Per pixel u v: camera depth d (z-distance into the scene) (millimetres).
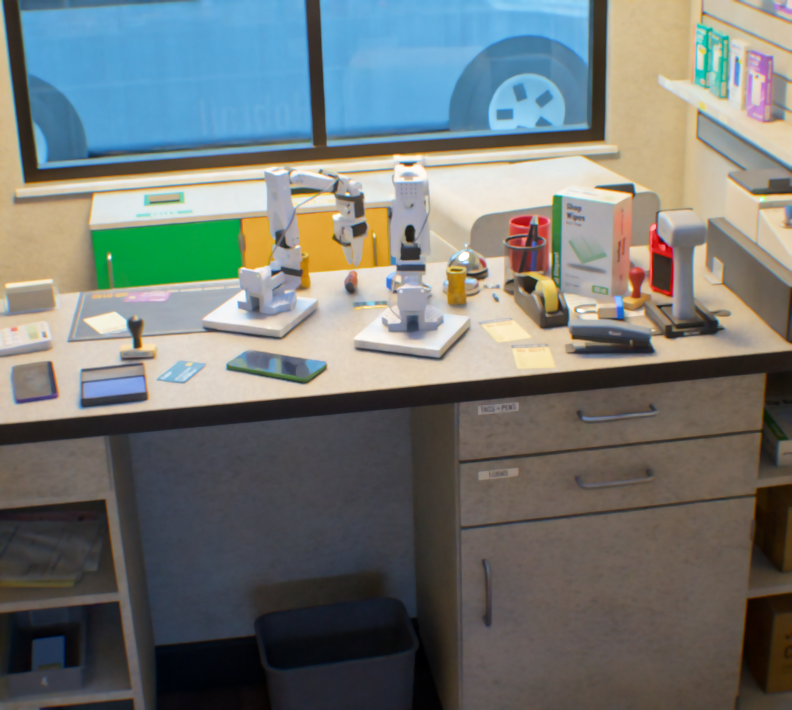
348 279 2727
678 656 2659
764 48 3688
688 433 2471
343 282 2786
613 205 2567
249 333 2551
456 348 2457
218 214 3930
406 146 4328
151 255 3947
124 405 2278
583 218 2612
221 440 2892
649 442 2475
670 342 2453
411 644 2726
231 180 4230
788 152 3234
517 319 2575
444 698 2823
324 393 2300
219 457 2906
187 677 3070
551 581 2545
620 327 2401
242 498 2951
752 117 3635
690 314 2490
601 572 2555
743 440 2495
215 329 2566
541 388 2356
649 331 2412
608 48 4294
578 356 2408
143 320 2445
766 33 3664
